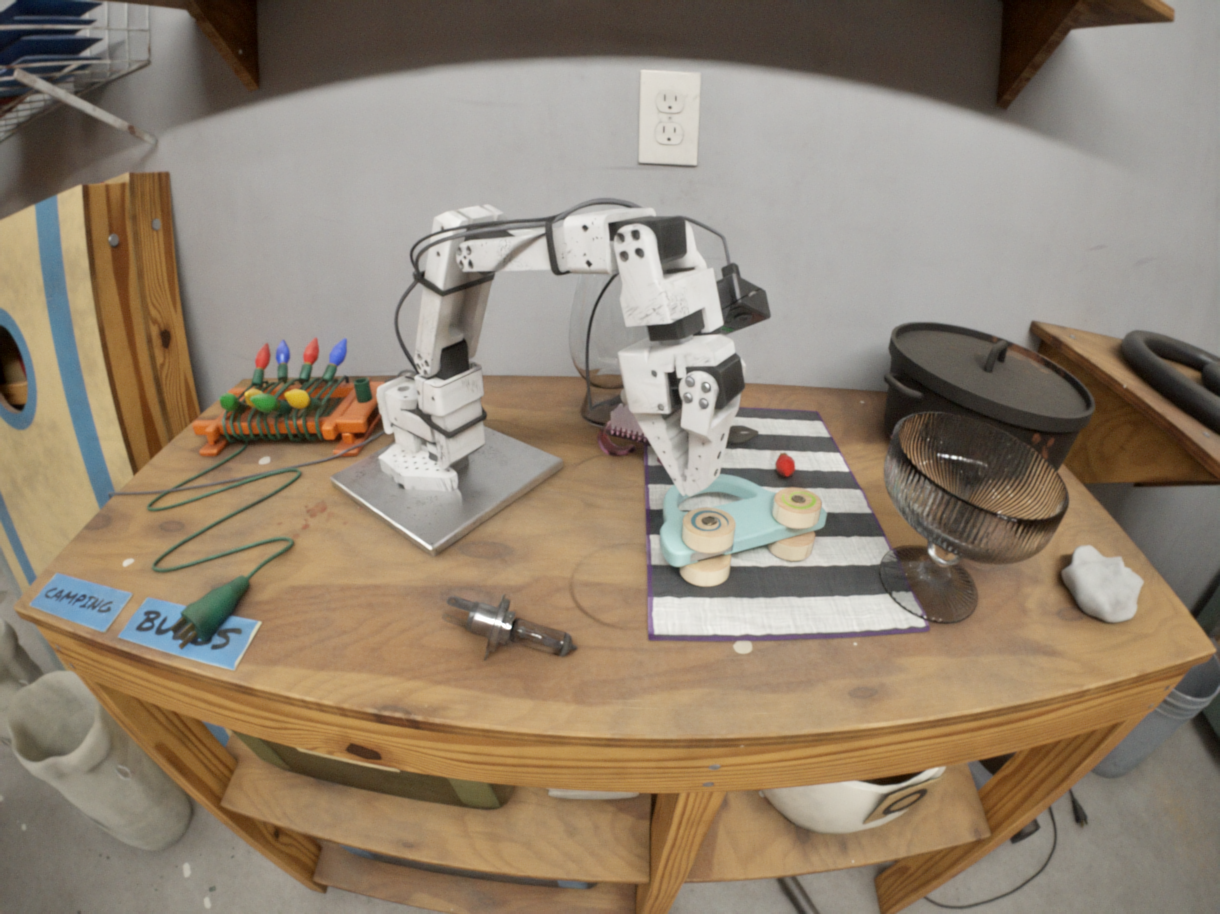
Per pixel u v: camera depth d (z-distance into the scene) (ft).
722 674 1.175
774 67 1.747
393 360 2.470
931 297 2.199
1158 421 1.408
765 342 2.369
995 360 1.826
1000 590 1.347
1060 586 1.335
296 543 1.496
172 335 2.169
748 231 2.116
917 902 2.574
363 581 1.387
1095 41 1.418
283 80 1.757
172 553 1.406
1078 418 1.417
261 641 1.177
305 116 1.855
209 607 1.150
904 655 1.189
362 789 2.085
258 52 1.672
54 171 1.818
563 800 2.161
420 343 1.420
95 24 1.428
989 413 1.498
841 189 1.989
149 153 1.859
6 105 1.211
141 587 1.267
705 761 1.150
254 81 1.709
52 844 2.201
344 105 1.843
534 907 2.571
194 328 2.373
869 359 2.381
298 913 2.457
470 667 1.179
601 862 1.912
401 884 2.604
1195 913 1.704
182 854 2.570
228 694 1.154
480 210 1.232
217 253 2.166
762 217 2.080
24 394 2.009
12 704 2.017
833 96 1.786
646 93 1.826
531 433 2.055
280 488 1.706
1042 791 1.576
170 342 2.161
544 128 1.923
